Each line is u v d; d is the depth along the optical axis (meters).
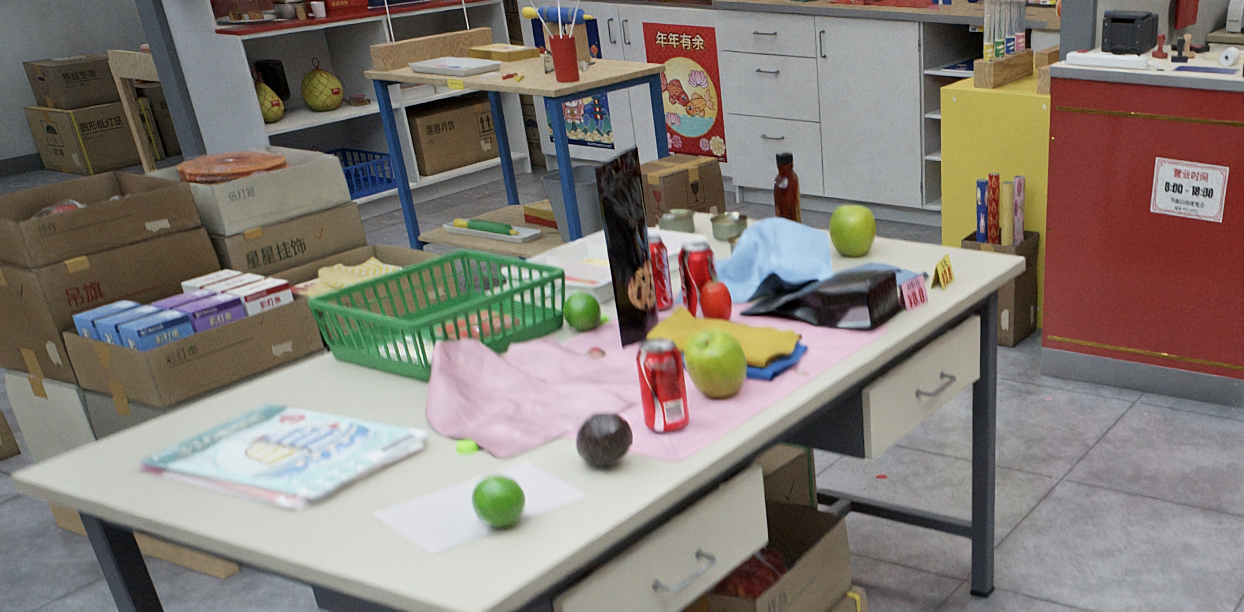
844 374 1.979
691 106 5.909
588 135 6.239
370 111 5.531
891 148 5.431
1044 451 3.557
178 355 2.733
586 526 1.545
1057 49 4.540
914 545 3.088
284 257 3.227
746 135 5.707
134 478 1.657
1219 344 3.760
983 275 2.420
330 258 3.324
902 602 2.860
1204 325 3.752
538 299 2.080
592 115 6.172
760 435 1.800
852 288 2.104
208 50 5.013
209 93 5.124
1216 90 3.423
